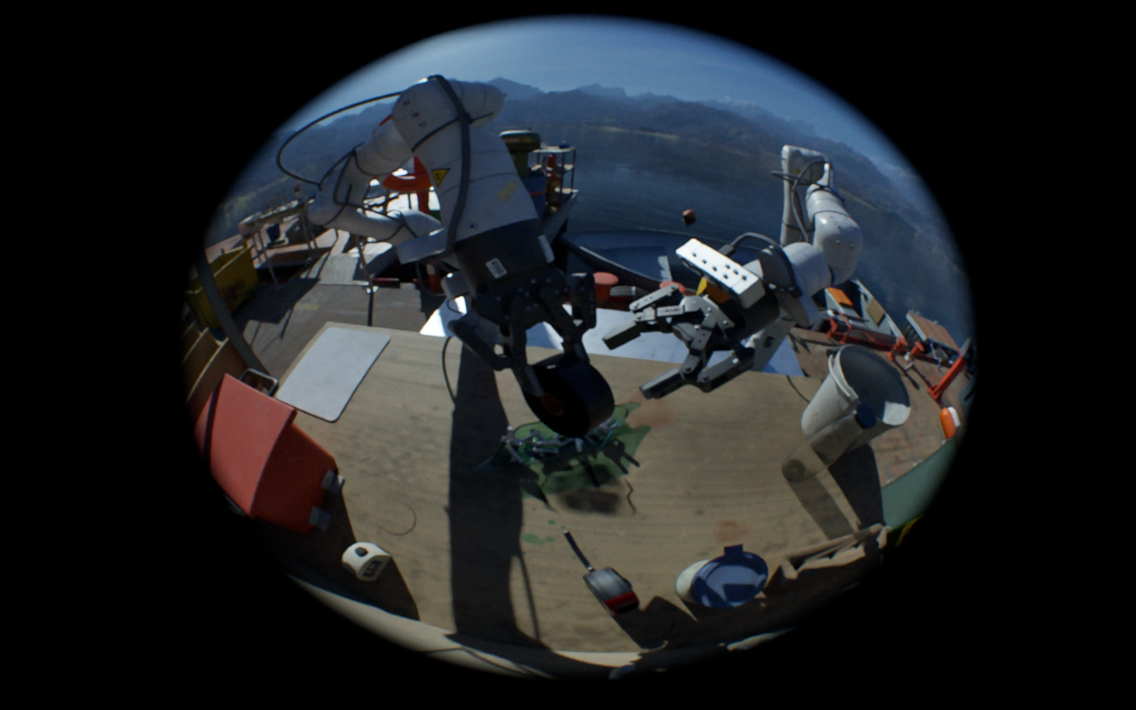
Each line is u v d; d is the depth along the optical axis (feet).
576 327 1.002
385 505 1.223
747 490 1.418
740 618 0.769
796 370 3.006
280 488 0.819
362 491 1.252
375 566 0.857
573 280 0.990
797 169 1.369
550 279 0.922
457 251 0.788
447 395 1.819
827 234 0.930
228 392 0.955
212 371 1.078
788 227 1.831
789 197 1.623
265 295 7.313
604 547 1.193
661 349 3.127
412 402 1.751
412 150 0.653
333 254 9.403
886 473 3.782
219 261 6.184
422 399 1.776
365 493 1.247
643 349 3.111
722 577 0.826
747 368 0.916
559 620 0.850
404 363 1.981
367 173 0.885
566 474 1.500
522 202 0.753
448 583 0.949
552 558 1.135
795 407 1.871
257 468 0.720
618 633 0.785
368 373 1.881
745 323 0.944
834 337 7.168
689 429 1.739
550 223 11.209
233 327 1.236
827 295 11.325
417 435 1.584
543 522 1.285
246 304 6.908
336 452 1.396
